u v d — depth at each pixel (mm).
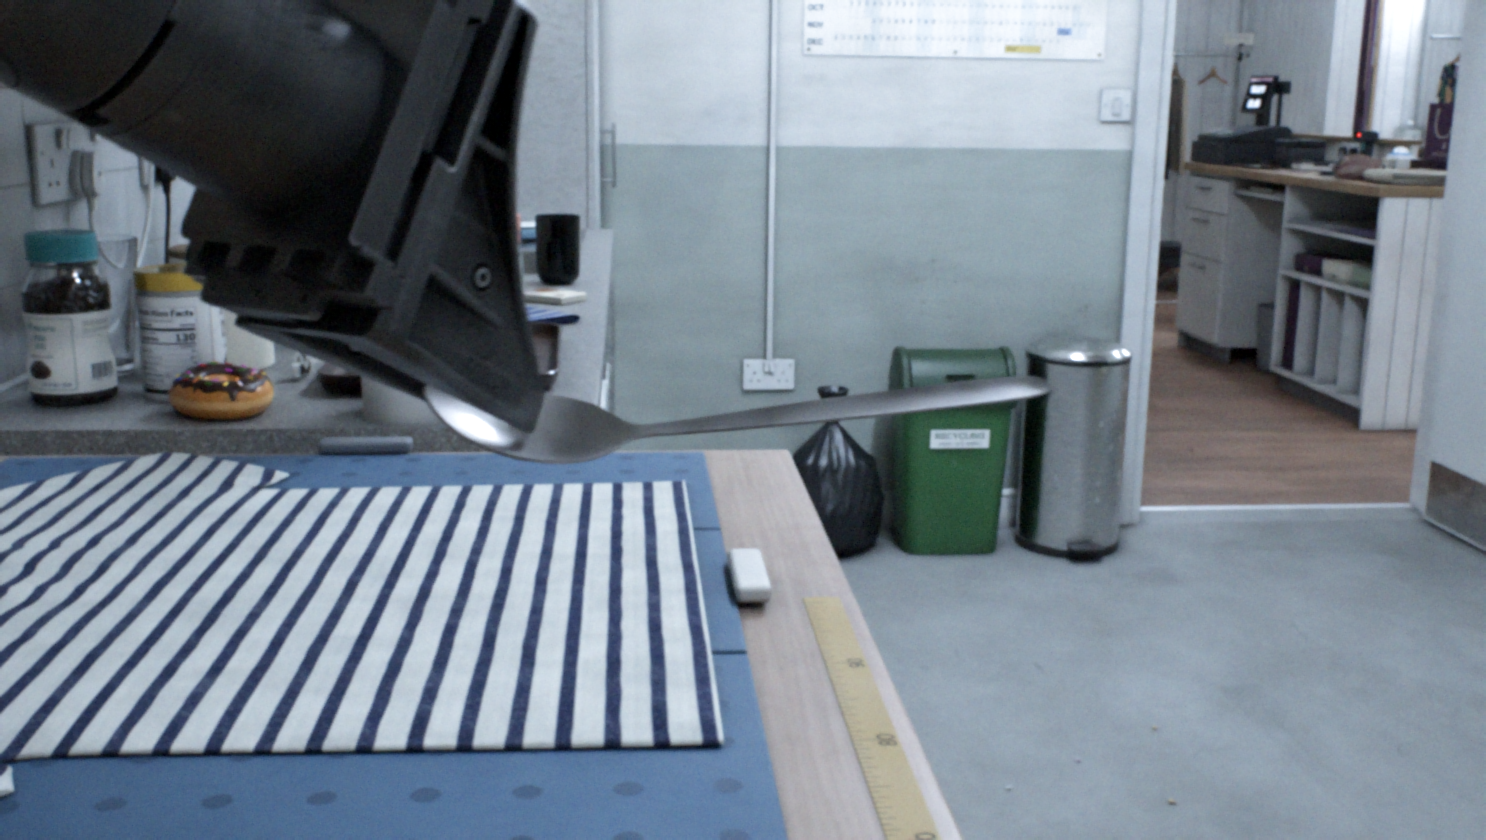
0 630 827
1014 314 4076
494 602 884
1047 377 3848
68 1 295
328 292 351
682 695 748
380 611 866
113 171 1794
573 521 1052
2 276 1474
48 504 1076
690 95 3864
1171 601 3588
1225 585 3712
